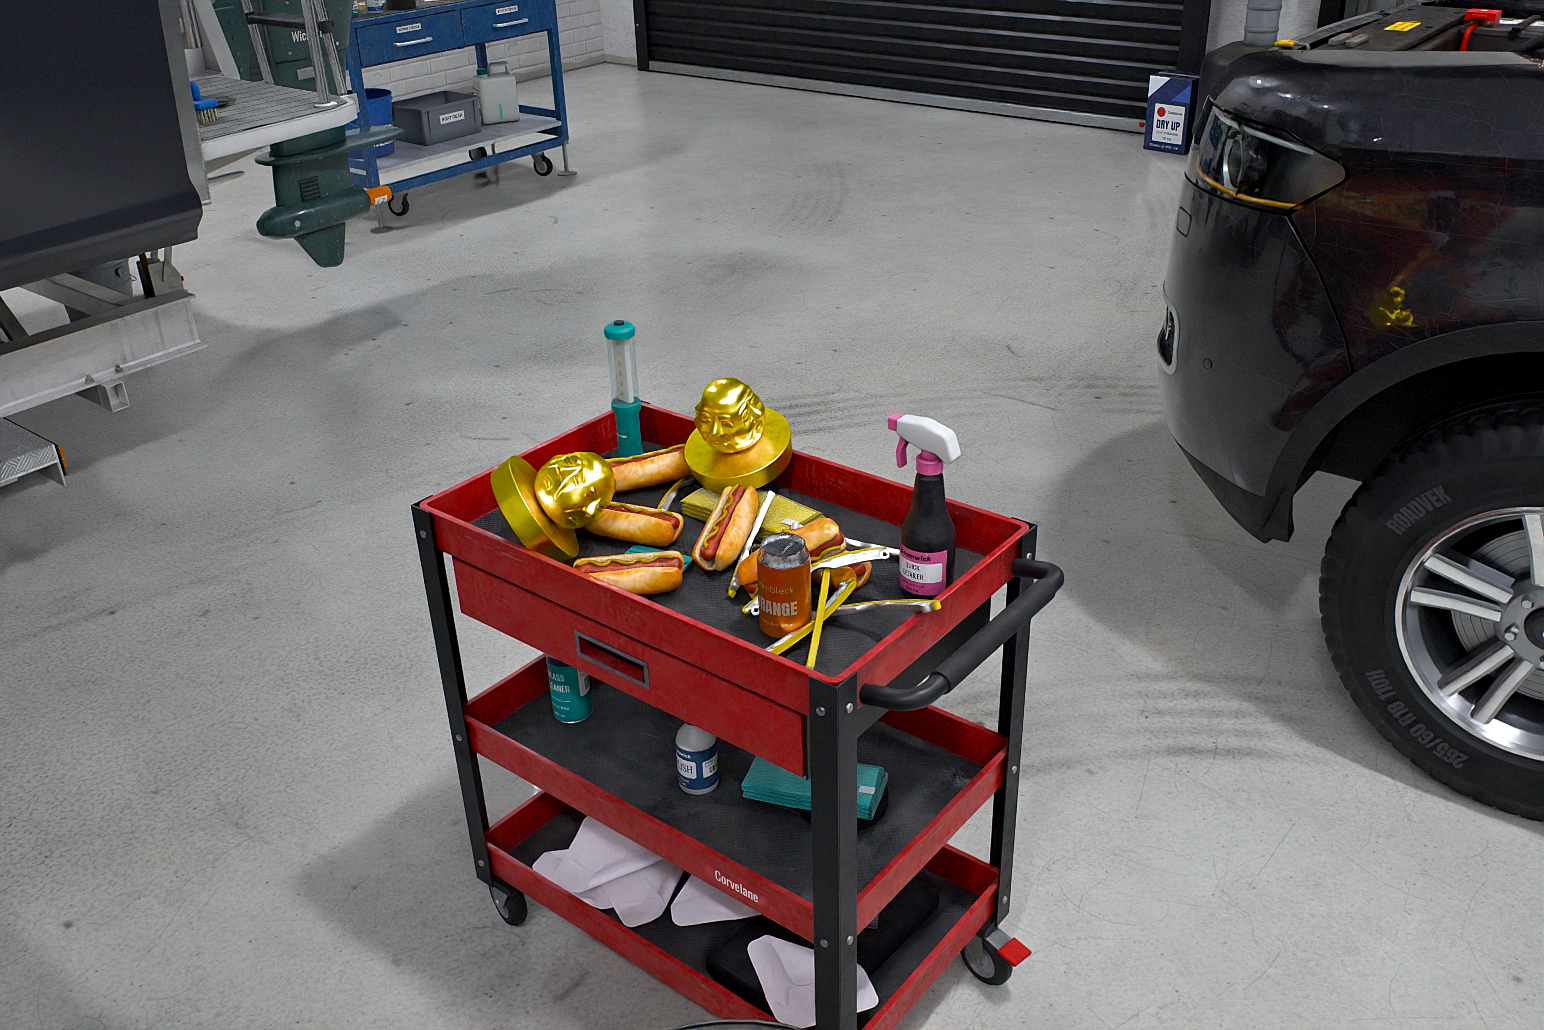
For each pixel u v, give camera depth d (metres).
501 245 5.809
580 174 6.827
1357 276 2.265
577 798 1.981
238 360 4.721
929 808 1.969
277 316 5.108
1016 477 3.755
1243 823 2.501
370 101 6.002
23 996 2.223
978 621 1.896
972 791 1.930
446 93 6.597
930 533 1.733
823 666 1.661
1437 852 2.417
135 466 3.994
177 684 3.001
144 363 3.733
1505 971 2.173
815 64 8.380
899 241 5.681
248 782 2.695
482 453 3.997
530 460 2.080
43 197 3.087
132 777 2.719
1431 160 2.115
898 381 4.373
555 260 5.601
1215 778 2.615
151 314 3.737
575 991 2.202
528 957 2.269
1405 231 2.186
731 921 2.137
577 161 7.066
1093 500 3.623
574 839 2.278
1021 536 1.804
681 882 2.216
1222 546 3.389
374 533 3.586
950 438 1.680
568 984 2.215
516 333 4.866
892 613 1.761
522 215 6.206
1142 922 2.295
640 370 4.523
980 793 1.956
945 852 2.183
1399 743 2.554
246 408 4.347
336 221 4.983
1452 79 2.104
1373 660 2.514
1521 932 2.245
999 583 1.805
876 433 4.033
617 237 5.857
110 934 2.341
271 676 3.018
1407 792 2.560
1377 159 2.170
